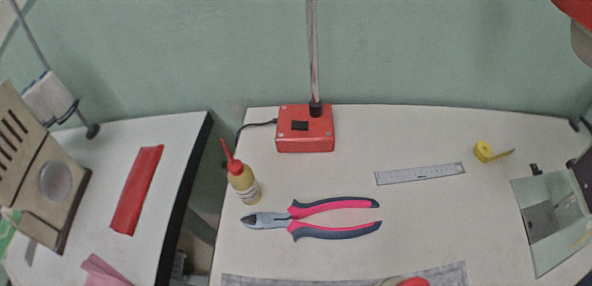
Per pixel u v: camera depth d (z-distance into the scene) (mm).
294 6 282
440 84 360
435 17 262
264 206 292
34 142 201
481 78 328
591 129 103
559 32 175
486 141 313
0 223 253
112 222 284
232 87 406
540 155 268
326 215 276
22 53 251
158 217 290
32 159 195
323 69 367
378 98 406
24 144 177
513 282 160
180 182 326
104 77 371
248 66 368
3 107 125
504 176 263
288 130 328
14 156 153
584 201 103
